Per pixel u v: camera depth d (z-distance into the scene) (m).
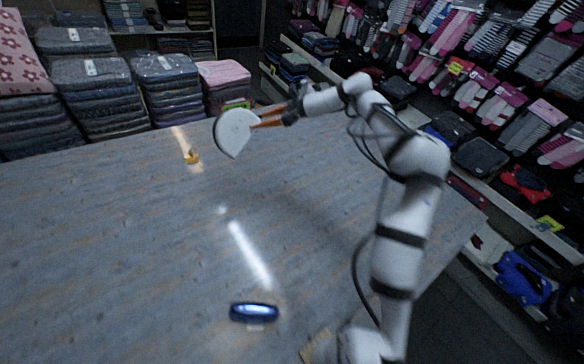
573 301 1.352
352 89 0.639
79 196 0.862
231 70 1.549
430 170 0.429
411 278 0.416
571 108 1.466
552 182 1.684
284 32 3.386
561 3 1.280
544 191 1.500
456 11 1.564
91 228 0.797
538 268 1.576
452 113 1.886
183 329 0.667
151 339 0.640
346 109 0.687
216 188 0.999
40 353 0.583
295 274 0.827
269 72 2.750
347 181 1.174
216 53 3.251
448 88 1.860
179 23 2.765
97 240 0.776
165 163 1.033
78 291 0.678
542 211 1.464
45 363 0.573
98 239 0.779
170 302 0.703
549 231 1.432
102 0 2.484
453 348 1.525
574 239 1.387
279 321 0.725
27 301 0.642
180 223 0.868
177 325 0.671
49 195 0.843
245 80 1.569
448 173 1.971
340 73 2.332
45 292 0.662
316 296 0.793
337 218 1.017
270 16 3.505
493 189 1.629
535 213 1.515
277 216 0.966
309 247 0.904
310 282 0.819
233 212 0.940
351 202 1.090
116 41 2.791
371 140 1.443
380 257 0.436
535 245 1.575
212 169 1.061
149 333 0.647
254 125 0.785
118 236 0.797
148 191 0.929
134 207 0.875
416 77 1.991
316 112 0.712
